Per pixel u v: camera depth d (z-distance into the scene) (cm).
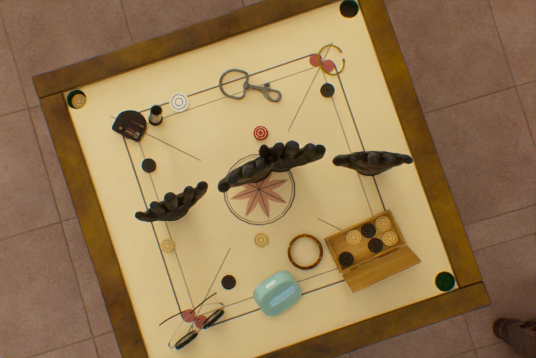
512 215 231.9
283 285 174.9
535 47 235.1
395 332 180.1
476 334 229.7
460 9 235.9
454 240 181.4
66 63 235.1
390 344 229.6
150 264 182.8
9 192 232.7
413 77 234.6
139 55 184.4
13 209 232.4
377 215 180.0
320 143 184.5
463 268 181.0
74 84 184.0
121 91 185.4
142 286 182.5
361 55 185.9
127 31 235.7
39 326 230.2
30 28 235.8
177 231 183.3
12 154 233.4
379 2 185.0
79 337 230.0
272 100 184.3
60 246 231.7
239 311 182.1
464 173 232.8
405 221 183.3
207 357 181.4
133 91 185.4
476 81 234.5
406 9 235.9
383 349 229.5
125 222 183.5
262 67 185.7
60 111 183.6
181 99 184.5
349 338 180.0
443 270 182.6
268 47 186.0
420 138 183.0
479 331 229.8
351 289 171.9
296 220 183.4
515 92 234.3
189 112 185.1
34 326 230.2
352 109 185.0
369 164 167.9
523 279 230.7
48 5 236.3
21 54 235.3
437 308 180.4
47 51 235.4
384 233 182.3
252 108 185.1
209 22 184.8
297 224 183.3
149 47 184.5
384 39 184.5
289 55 185.9
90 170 184.3
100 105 185.2
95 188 184.0
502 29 235.5
